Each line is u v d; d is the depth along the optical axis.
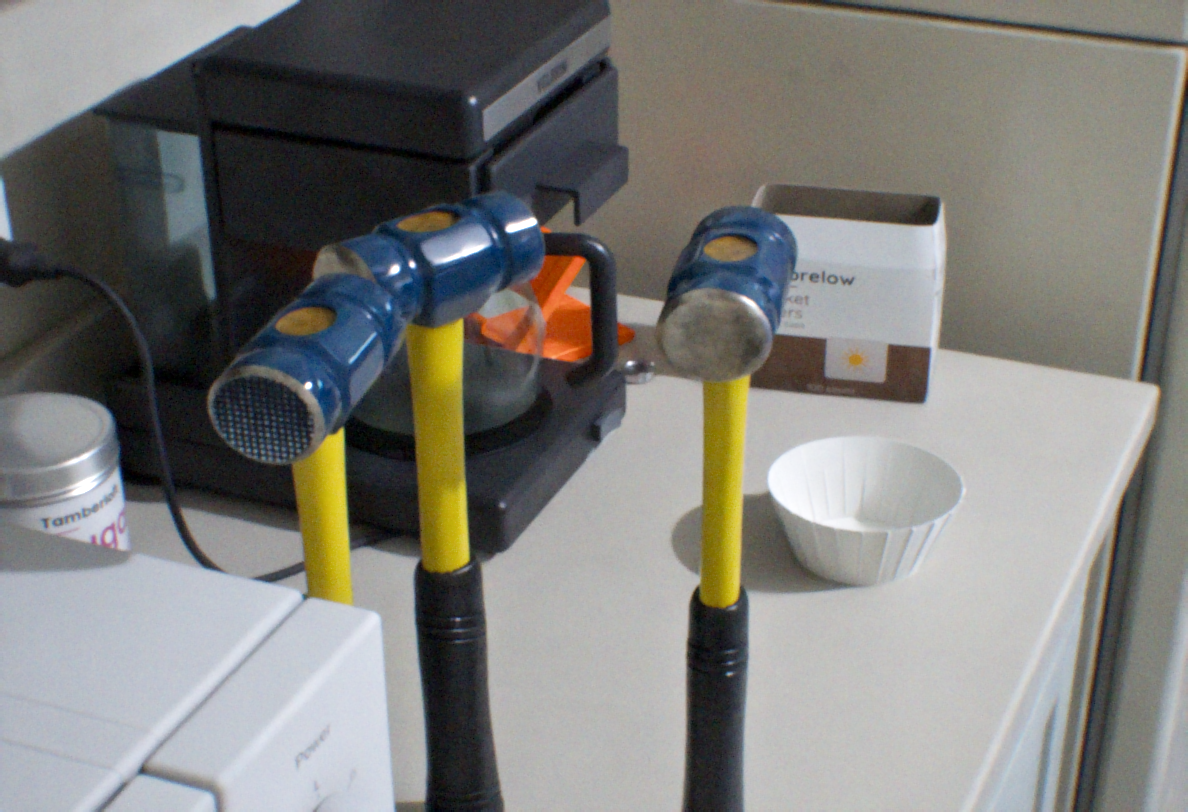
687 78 1.574
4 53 1.274
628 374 1.478
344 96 1.155
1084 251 1.527
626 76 1.592
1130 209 1.498
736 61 1.553
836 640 1.217
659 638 1.219
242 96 1.180
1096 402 1.456
